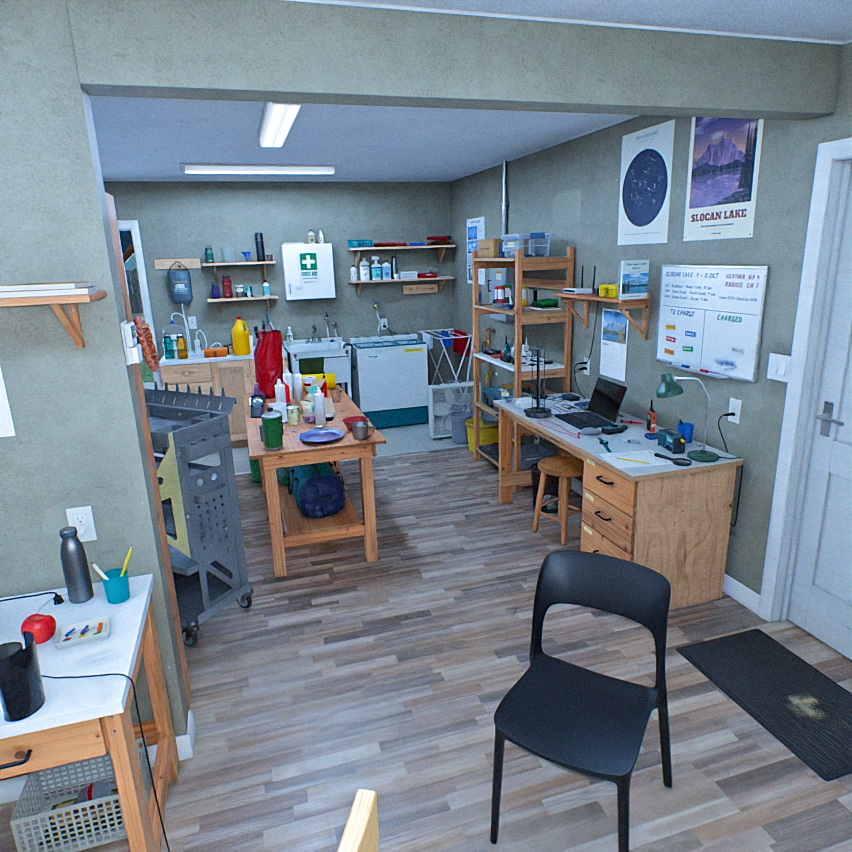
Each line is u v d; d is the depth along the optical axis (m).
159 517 2.267
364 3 1.799
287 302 6.215
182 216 5.747
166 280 5.842
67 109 1.667
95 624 1.746
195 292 5.942
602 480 3.000
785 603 2.912
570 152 4.165
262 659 2.780
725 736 2.263
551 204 4.481
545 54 1.993
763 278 2.749
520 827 1.933
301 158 4.620
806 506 2.769
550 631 2.916
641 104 2.131
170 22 1.678
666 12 1.948
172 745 2.127
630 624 2.950
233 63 1.745
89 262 1.771
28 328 1.768
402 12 1.840
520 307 4.207
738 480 3.037
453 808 2.006
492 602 3.171
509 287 4.870
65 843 1.924
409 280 6.319
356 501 4.524
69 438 1.871
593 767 1.618
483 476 4.942
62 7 1.610
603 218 3.883
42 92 1.642
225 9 1.708
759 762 2.146
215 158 4.494
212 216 5.821
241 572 3.108
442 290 6.656
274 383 4.421
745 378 2.910
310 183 6.001
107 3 1.627
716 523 3.010
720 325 3.024
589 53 2.035
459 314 6.576
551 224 4.512
